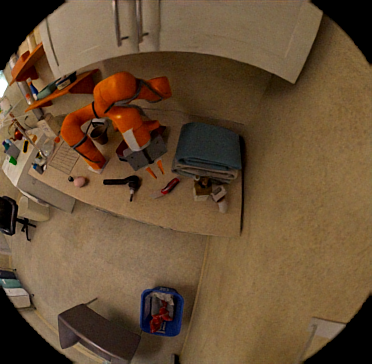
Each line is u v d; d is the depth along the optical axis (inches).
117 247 48.20
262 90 19.40
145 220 21.03
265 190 17.79
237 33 5.93
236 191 24.34
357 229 2.82
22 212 30.86
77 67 8.51
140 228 53.18
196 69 18.90
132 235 51.44
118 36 5.59
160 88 17.47
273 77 15.32
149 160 16.24
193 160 19.76
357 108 2.57
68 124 12.92
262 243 15.02
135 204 22.08
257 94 20.59
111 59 16.40
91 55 7.62
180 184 24.31
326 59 3.56
